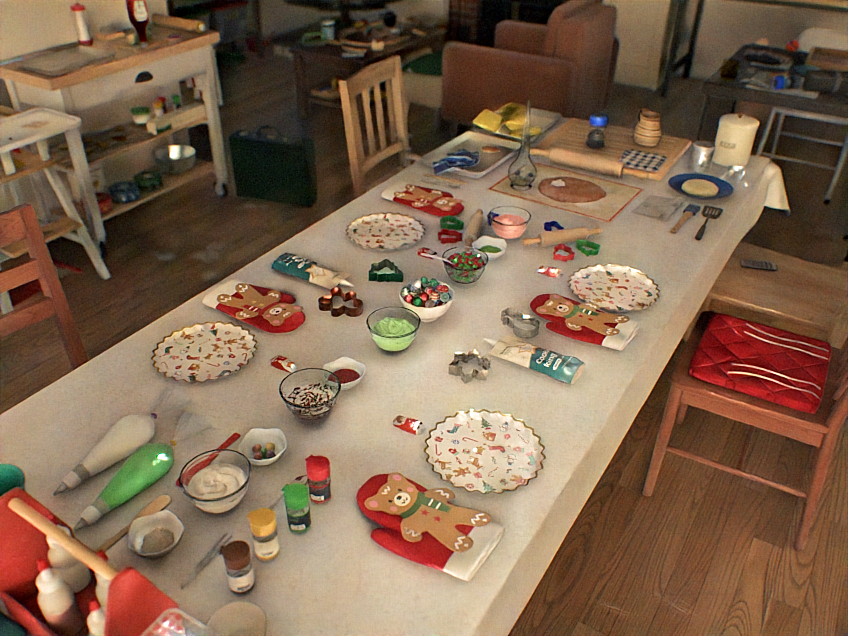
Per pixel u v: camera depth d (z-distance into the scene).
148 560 1.224
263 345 1.716
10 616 1.137
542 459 1.411
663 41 5.584
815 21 5.483
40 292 3.321
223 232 3.805
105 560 1.051
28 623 1.096
